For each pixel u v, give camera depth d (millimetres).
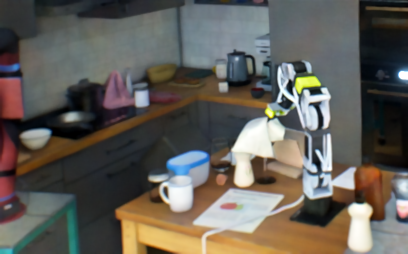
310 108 2096
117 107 4003
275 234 2020
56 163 3310
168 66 4817
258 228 2063
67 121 3736
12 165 2599
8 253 2377
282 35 3931
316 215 2119
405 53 3567
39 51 3894
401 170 3666
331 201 2155
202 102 4317
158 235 2193
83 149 3468
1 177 2562
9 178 2585
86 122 3569
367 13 3646
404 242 1939
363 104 3728
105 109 3976
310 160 2126
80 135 3494
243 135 2356
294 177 2454
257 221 2100
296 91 2261
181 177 2261
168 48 4951
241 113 4175
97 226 3574
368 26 3653
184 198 2195
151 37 4776
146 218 2170
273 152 2608
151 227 2204
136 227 2231
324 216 2111
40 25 3895
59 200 2747
